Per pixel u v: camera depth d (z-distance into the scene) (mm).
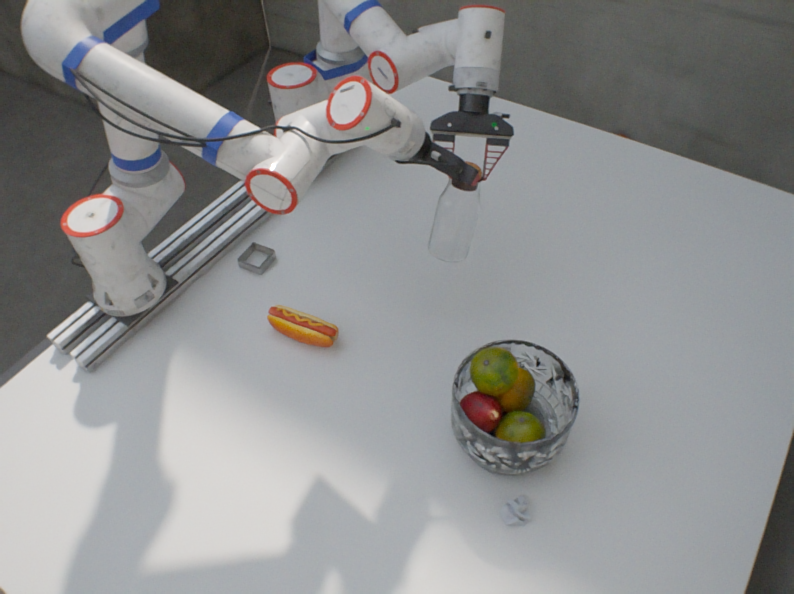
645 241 1368
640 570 905
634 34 2453
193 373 1187
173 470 1053
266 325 1259
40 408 1147
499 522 968
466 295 1287
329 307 1283
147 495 1023
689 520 951
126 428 1112
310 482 1029
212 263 1376
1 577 935
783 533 1141
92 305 1266
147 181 1164
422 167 1581
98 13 851
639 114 2675
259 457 1063
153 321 1280
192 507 1007
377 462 1047
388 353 1198
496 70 1037
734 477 993
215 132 823
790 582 993
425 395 1131
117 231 1117
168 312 1295
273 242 1421
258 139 835
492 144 1071
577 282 1296
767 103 2328
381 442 1072
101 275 1164
